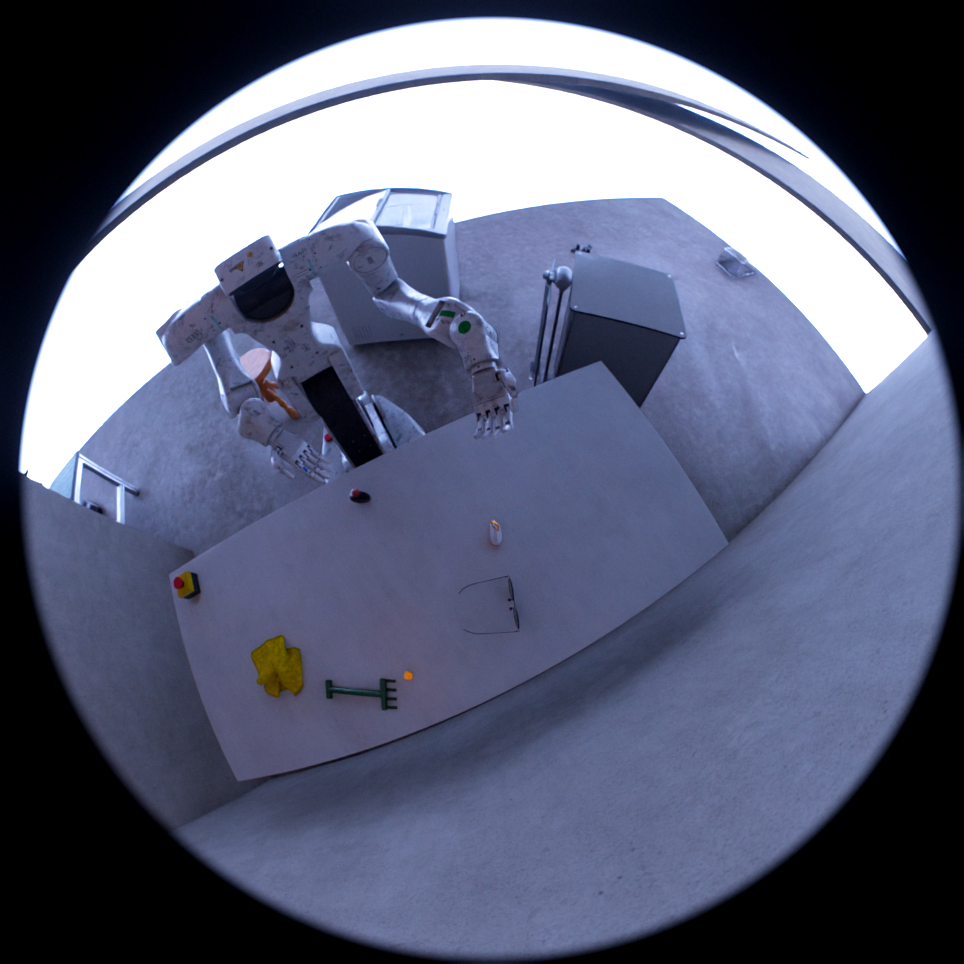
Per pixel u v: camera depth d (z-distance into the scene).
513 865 0.295
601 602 0.869
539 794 0.481
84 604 0.708
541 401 1.080
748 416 2.025
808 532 0.857
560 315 2.296
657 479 0.989
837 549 0.587
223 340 0.718
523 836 0.363
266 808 0.764
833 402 2.126
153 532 1.734
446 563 0.908
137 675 0.842
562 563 0.907
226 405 0.742
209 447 1.956
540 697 1.139
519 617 0.860
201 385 2.163
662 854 0.207
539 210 2.921
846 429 1.720
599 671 1.072
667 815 0.270
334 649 0.823
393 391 2.063
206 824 0.583
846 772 0.136
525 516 0.952
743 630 0.648
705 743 0.372
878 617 0.283
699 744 0.380
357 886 0.294
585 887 0.206
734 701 0.424
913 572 0.265
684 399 2.055
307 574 0.892
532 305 2.331
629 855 0.232
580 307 1.147
